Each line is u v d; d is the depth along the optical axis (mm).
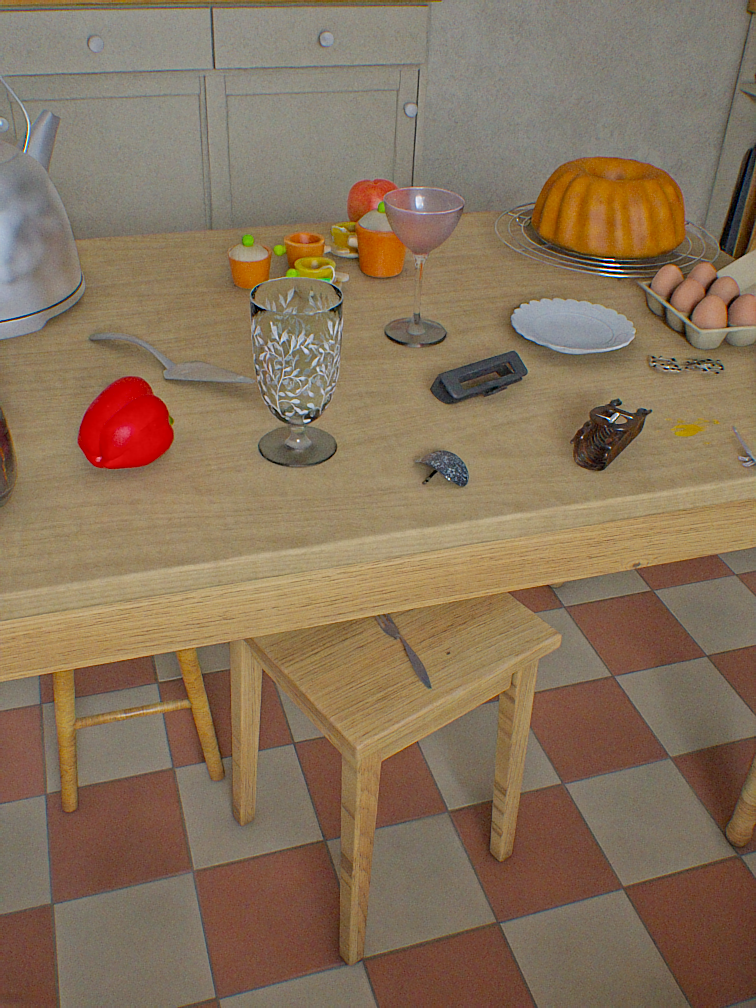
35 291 1150
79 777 1573
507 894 1428
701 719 1725
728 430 1034
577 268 1399
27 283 1139
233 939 1355
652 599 1991
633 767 1631
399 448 980
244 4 2126
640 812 1556
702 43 2925
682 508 953
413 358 1145
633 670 1820
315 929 1372
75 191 2270
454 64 2743
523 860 1477
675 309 1209
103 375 1084
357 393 1070
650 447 1000
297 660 1171
